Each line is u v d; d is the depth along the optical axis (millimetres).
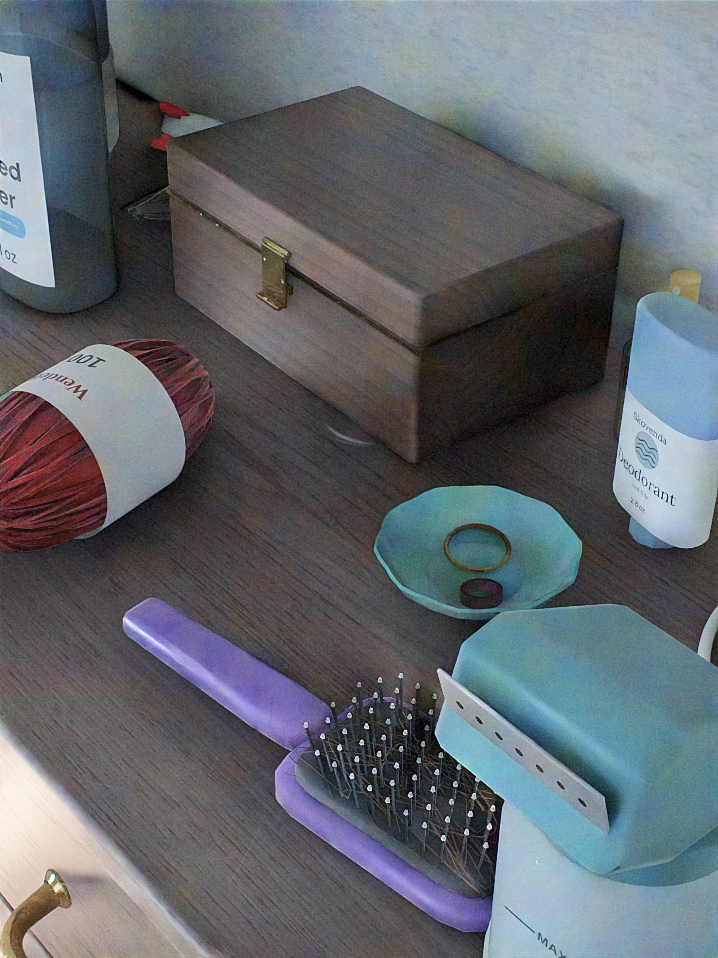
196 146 933
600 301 885
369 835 621
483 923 594
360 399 867
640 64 880
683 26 847
